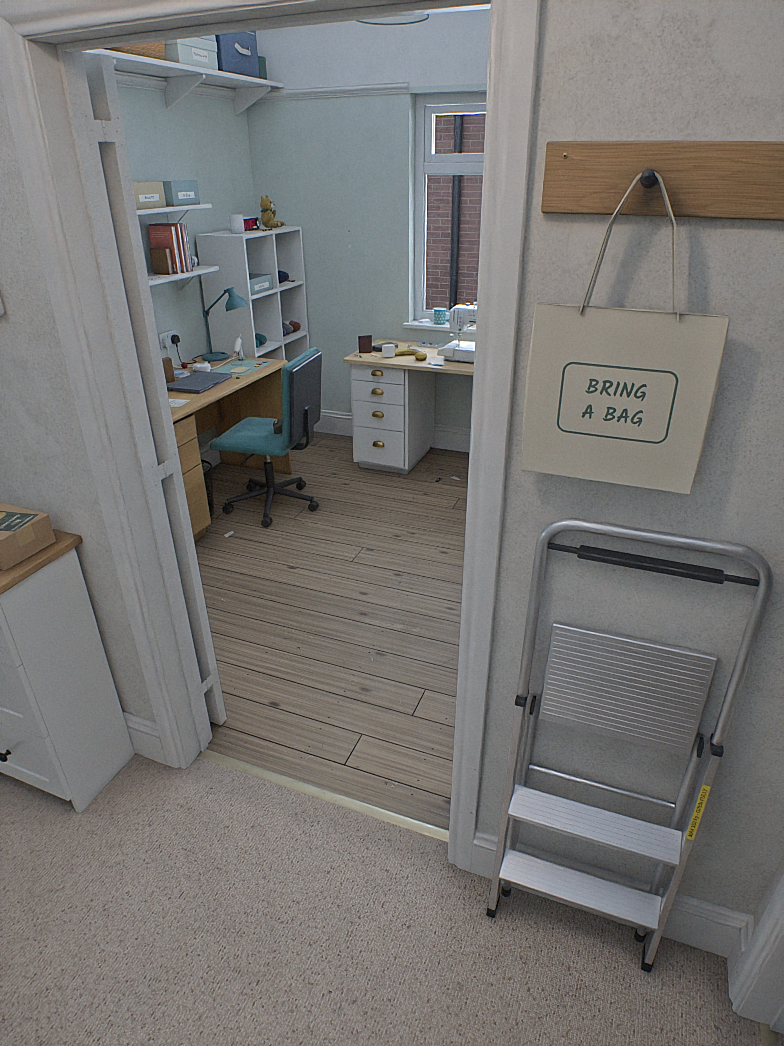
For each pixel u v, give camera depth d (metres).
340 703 2.434
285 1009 1.529
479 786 1.681
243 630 2.823
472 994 1.556
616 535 1.202
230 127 3.940
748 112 0.870
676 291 1.005
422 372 4.114
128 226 1.534
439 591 3.071
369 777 2.136
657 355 1.009
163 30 1.175
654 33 0.868
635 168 0.935
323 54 3.739
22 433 1.720
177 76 3.331
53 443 1.692
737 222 0.934
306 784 2.108
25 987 1.565
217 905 1.757
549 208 1.002
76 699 1.921
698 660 1.255
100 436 1.601
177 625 1.969
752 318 0.983
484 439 1.225
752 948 1.440
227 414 4.209
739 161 0.885
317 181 4.095
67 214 1.369
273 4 1.025
